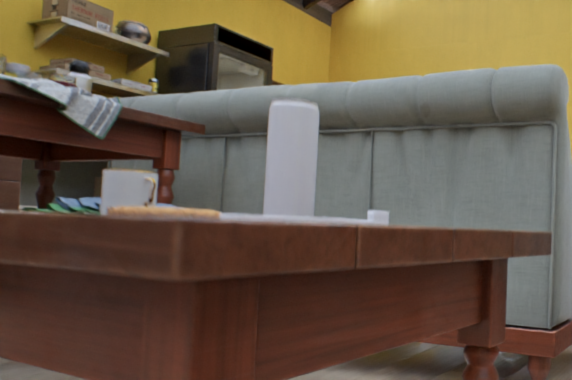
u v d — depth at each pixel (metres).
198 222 0.276
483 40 5.680
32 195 3.536
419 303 0.561
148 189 0.722
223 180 1.866
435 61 5.859
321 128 1.719
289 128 0.641
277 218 0.447
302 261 0.340
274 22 5.537
